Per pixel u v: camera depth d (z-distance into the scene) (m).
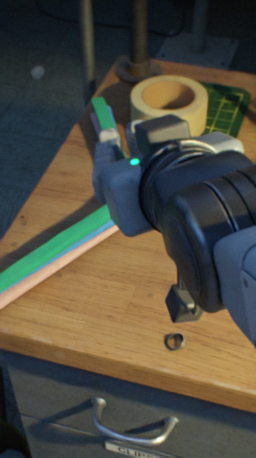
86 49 1.092
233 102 1.040
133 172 0.455
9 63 2.863
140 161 0.470
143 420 0.877
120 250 0.834
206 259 0.339
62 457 1.039
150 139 0.456
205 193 0.350
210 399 0.728
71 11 3.167
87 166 0.945
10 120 2.585
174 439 0.889
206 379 0.706
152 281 0.798
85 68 1.118
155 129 0.456
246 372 0.711
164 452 0.925
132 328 0.752
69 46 2.951
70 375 0.848
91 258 0.825
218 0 3.221
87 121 1.017
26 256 0.787
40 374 0.869
